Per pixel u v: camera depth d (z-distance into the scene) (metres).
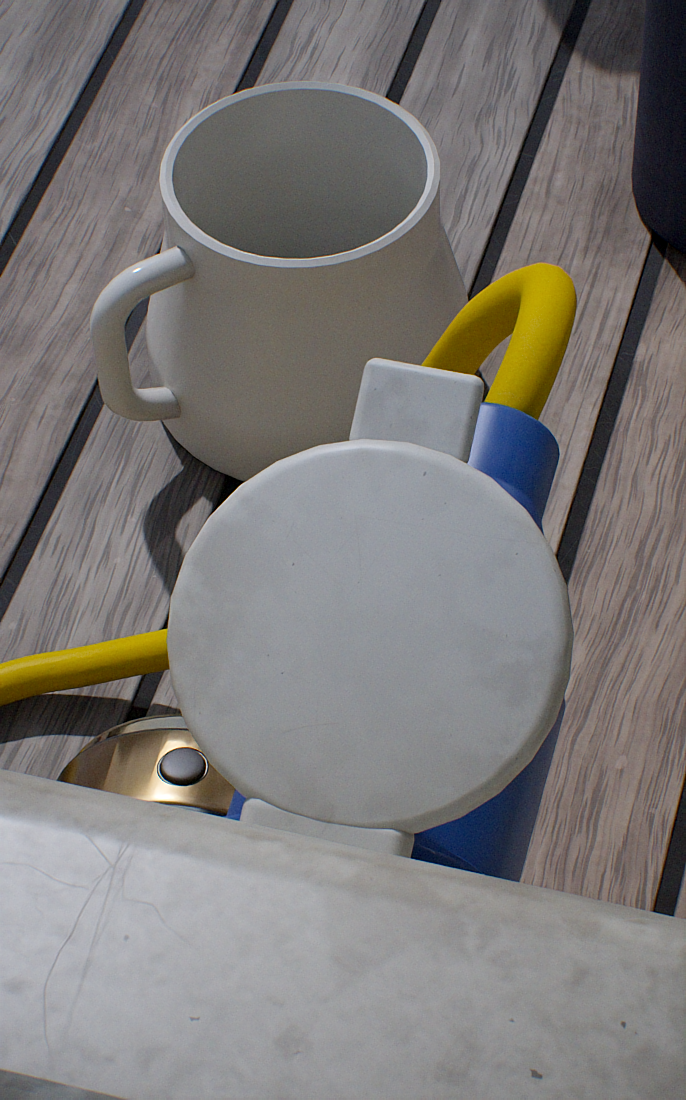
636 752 0.688
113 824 0.276
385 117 0.733
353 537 0.399
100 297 0.704
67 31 0.893
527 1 0.897
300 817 0.398
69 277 0.813
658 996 0.259
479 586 0.395
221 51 0.884
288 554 0.401
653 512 0.743
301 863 0.272
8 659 0.714
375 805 0.396
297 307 0.701
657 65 0.770
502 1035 0.257
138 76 0.877
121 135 0.857
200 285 0.711
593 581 0.727
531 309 0.503
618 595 0.723
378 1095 0.253
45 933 0.266
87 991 0.261
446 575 0.396
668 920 0.270
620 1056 0.255
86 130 0.859
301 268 0.689
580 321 0.795
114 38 0.893
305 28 0.891
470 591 0.396
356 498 0.400
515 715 0.393
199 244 0.697
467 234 0.821
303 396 0.721
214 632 0.403
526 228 0.823
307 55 0.882
